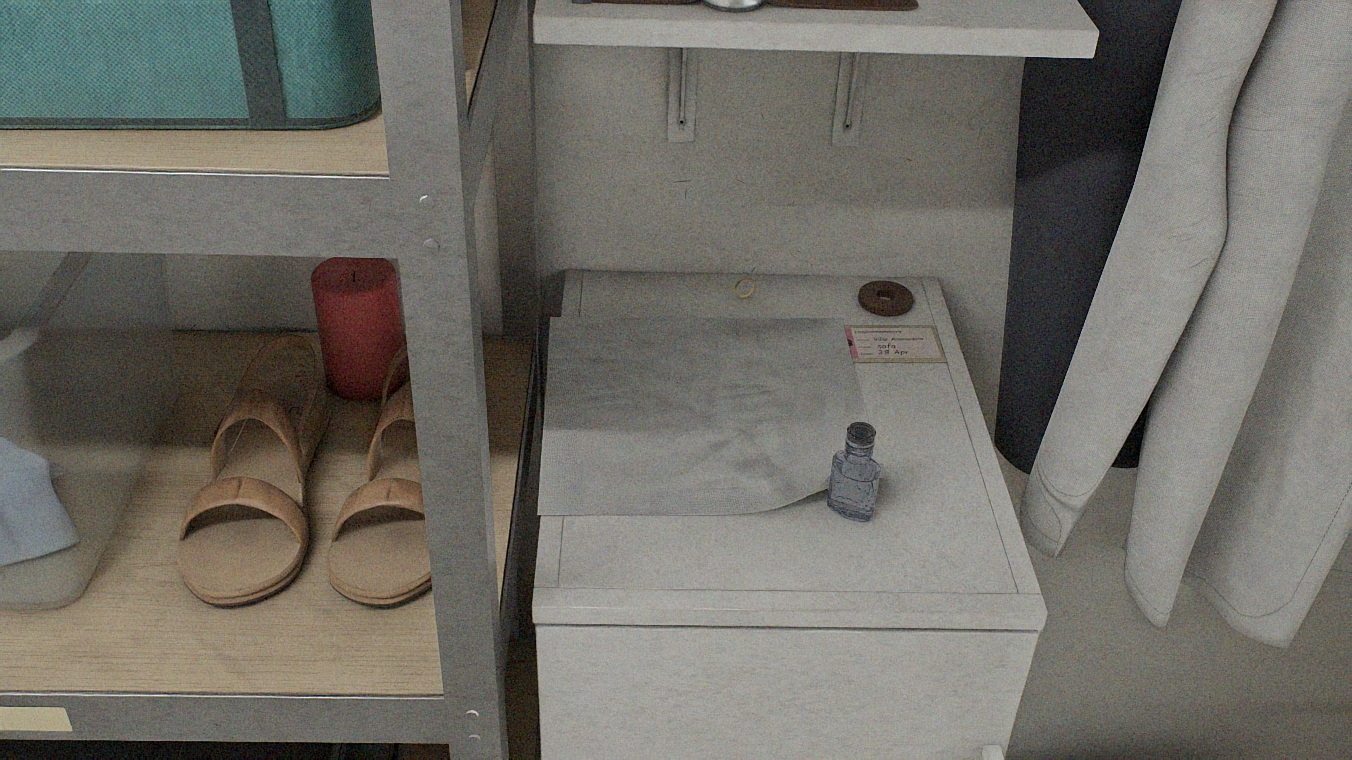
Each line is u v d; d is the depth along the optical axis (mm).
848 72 1090
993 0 830
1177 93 830
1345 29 785
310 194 663
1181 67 825
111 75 669
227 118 686
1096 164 1001
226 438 1100
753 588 882
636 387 1057
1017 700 923
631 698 915
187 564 956
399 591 940
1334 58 794
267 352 1100
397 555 974
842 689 913
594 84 1098
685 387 1059
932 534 930
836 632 880
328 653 915
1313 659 1527
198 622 934
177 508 1029
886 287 1177
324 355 1133
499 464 1084
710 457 989
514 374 1186
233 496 966
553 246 1189
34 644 913
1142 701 1566
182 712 892
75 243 678
